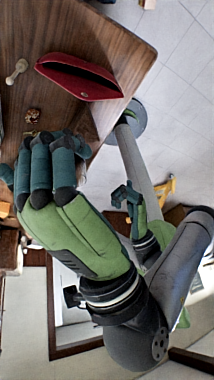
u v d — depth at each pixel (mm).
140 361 112
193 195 3028
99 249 109
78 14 218
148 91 1185
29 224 109
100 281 130
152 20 769
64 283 5723
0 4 189
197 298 2836
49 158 111
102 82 301
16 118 373
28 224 110
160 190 2654
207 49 913
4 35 224
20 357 1359
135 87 349
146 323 117
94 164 1904
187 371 1597
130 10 722
